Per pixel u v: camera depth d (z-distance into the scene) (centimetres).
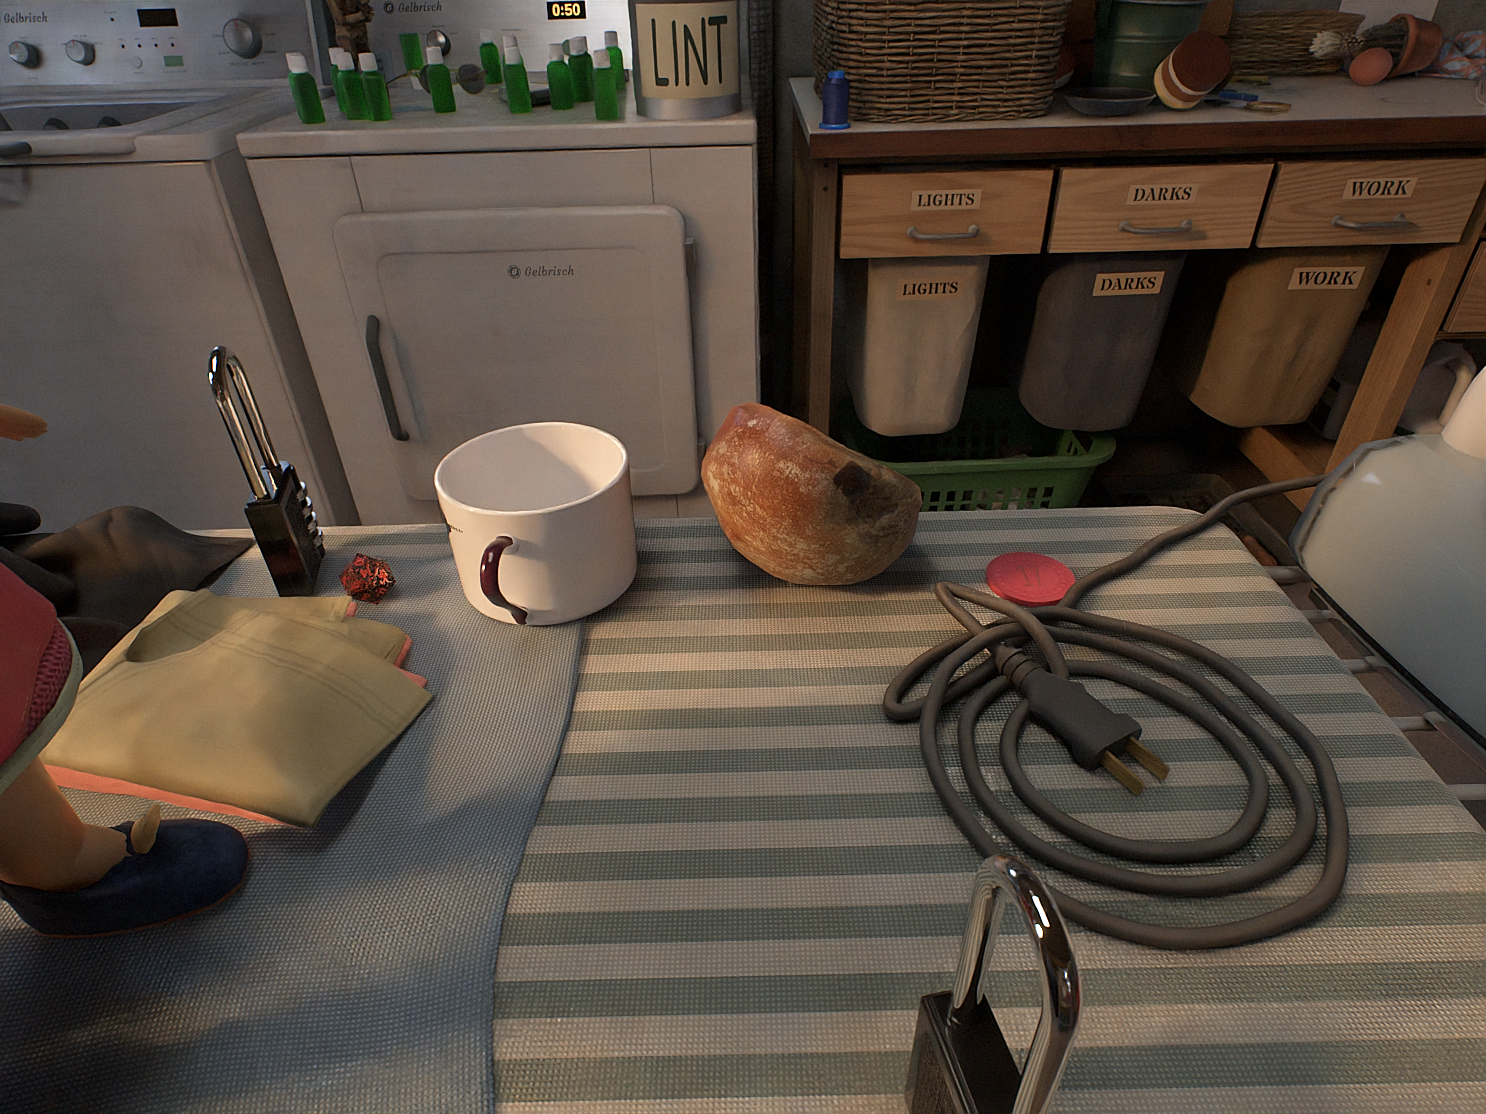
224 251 135.3
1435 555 35.4
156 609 36.1
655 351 141.9
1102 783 31.1
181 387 147.8
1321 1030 24.0
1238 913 26.9
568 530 36.1
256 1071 23.7
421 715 34.4
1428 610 35.4
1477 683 33.4
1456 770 144.5
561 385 145.0
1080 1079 23.1
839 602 39.9
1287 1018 24.3
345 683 33.4
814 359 159.5
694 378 147.9
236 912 27.7
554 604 37.9
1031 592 39.6
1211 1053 23.6
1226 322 167.4
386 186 130.2
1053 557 42.4
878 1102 22.8
